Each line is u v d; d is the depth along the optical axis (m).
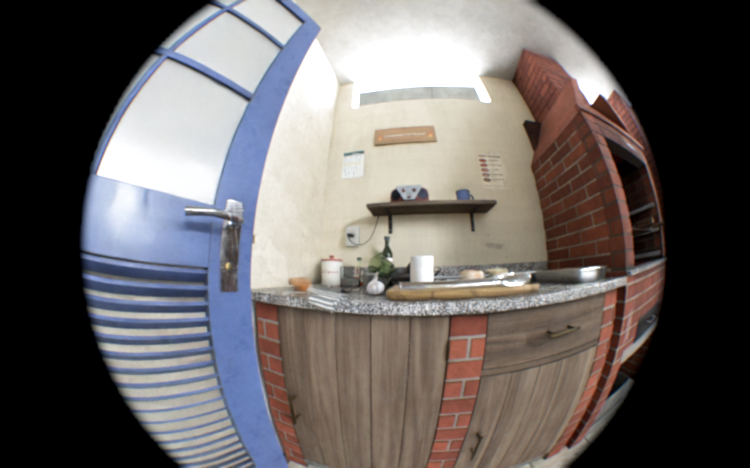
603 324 0.287
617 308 0.283
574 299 0.347
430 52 0.980
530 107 0.950
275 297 0.511
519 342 0.379
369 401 0.443
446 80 1.262
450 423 0.379
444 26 0.697
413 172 1.126
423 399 0.413
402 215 1.107
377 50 1.006
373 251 1.116
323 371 0.484
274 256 0.747
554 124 0.648
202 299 0.393
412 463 0.369
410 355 0.442
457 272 0.979
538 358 0.353
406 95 1.716
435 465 0.347
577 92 0.367
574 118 0.417
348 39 0.886
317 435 0.455
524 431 0.300
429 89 1.589
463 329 0.421
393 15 0.660
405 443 0.394
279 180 0.769
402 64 1.144
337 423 0.449
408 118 1.188
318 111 1.066
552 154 0.691
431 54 1.000
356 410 0.446
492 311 0.385
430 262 0.586
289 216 0.857
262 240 0.677
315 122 1.044
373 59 1.102
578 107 0.350
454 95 1.616
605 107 0.330
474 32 0.676
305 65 0.812
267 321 0.547
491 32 0.617
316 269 1.109
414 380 0.429
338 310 0.466
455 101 1.129
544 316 0.370
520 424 0.316
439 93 1.626
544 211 0.874
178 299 0.313
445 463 0.341
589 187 0.460
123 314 0.136
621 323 0.238
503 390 0.363
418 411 0.409
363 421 0.435
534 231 0.914
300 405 0.483
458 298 0.454
